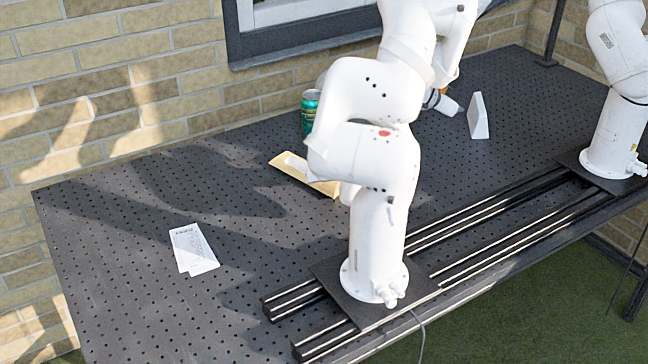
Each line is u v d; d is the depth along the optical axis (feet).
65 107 4.601
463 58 6.818
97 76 4.605
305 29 5.478
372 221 2.916
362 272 3.175
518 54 6.339
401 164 2.694
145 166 4.584
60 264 3.685
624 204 4.202
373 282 3.158
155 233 3.929
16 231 4.951
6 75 4.235
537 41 7.071
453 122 5.136
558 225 3.851
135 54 4.676
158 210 4.132
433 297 3.407
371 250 3.043
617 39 3.491
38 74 4.354
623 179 4.175
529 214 4.087
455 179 4.433
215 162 4.628
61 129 4.681
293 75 5.633
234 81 5.313
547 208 4.142
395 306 3.203
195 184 4.386
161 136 5.214
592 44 3.619
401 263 3.433
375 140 2.730
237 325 3.285
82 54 4.449
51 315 5.629
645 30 5.814
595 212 4.087
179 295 3.470
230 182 4.406
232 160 4.650
